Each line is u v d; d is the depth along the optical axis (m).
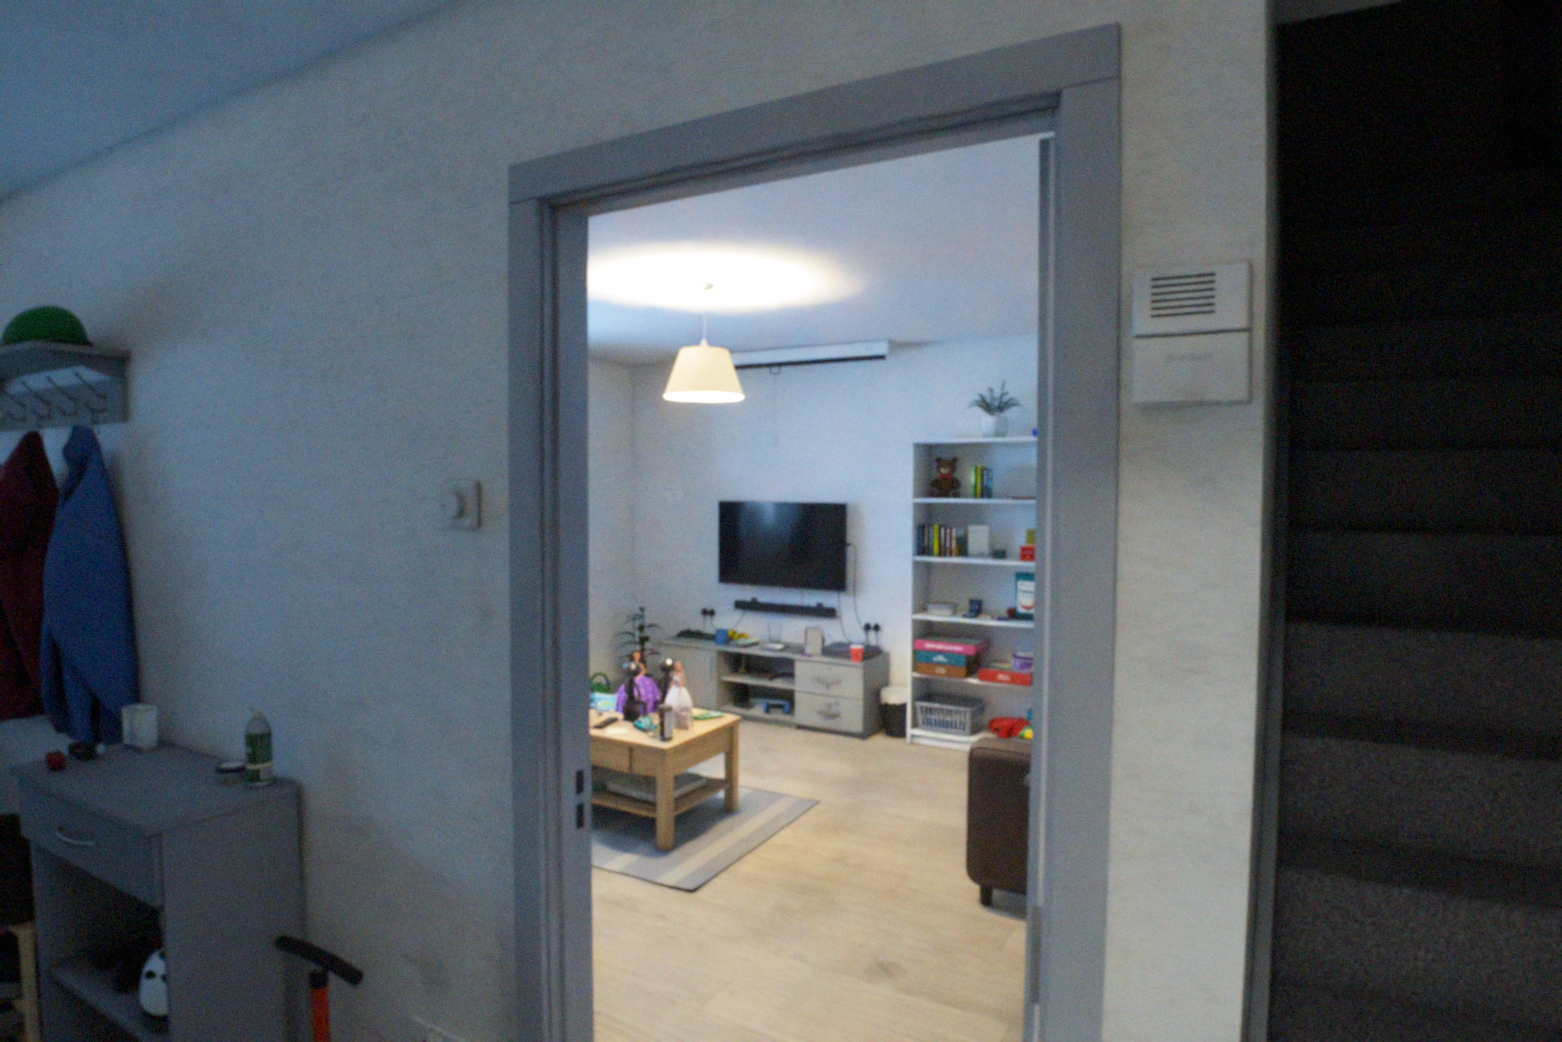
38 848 1.922
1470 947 1.491
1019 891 3.115
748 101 1.265
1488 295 2.683
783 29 1.233
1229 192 0.964
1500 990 1.470
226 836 1.713
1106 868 1.038
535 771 1.493
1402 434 2.445
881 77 1.147
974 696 5.322
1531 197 2.960
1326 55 4.336
